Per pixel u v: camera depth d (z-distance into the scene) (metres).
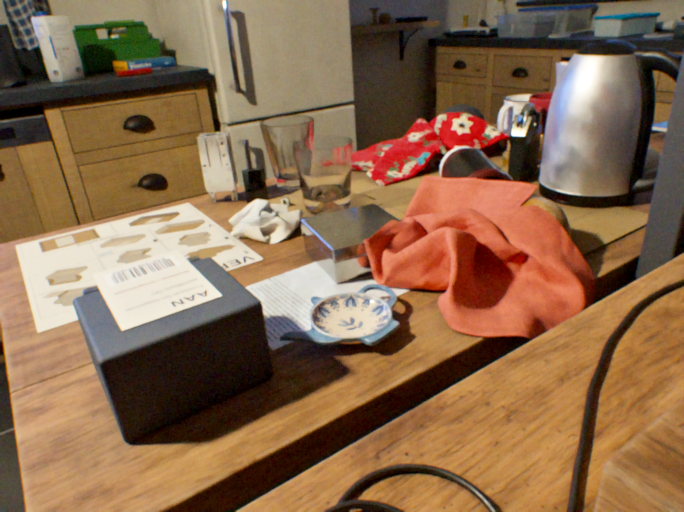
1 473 1.390
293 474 0.416
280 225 0.678
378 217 0.616
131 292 0.416
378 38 2.929
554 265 0.515
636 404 0.291
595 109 0.658
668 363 0.321
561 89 0.691
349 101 2.212
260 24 1.882
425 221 0.582
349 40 2.112
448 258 0.526
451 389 0.312
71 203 1.759
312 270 0.597
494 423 0.285
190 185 1.975
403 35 3.020
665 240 0.536
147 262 0.466
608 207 0.706
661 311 0.373
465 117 0.954
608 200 0.702
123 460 0.356
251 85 1.939
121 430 0.362
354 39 2.844
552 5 2.947
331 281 0.570
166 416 0.377
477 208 0.636
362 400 0.395
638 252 0.589
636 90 0.648
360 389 0.407
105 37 2.169
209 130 1.946
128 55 1.994
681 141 0.496
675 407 0.186
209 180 0.812
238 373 0.402
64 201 1.744
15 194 1.657
